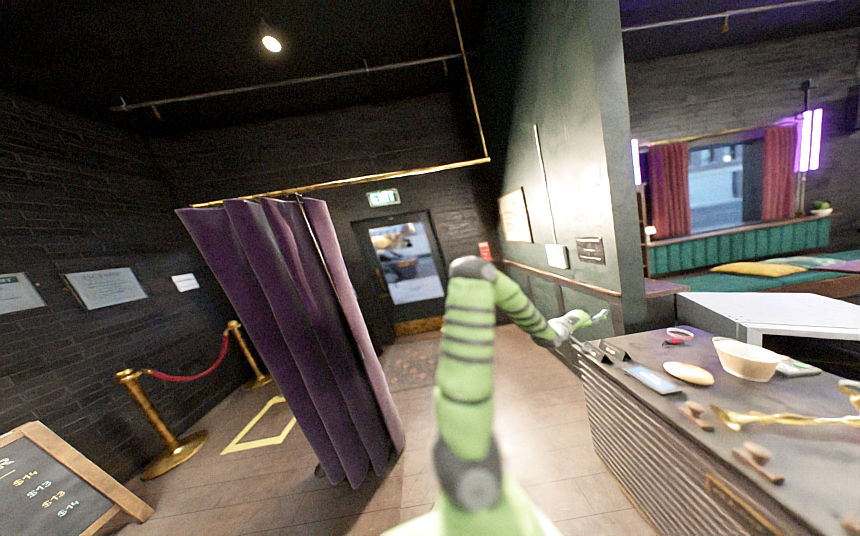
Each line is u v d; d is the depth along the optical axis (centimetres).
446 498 26.9
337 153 191.5
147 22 100.8
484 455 25.9
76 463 92.4
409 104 186.3
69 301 121.4
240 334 193.6
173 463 125.5
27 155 122.1
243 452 127.1
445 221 207.4
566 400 126.2
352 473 95.4
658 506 63.7
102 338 128.9
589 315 57.9
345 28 118.5
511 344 192.9
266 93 155.1
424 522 31.9
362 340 99.6
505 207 173.7
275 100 163.3
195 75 131.8
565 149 94.9
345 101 177.2
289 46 123.4
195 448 133.9
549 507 81.3
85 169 142.8
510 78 118.4
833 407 46.1
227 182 192.3
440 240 209.6
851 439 40.2
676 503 56.8
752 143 219.0
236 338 192.1
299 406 91.0
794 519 34.2
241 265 82.7
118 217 151.6
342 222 203.4
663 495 60.0
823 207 209.7
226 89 145.9
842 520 31.2
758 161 218.7
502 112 137.0
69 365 115.4
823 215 210.0
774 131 193.8
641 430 60.9
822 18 172.1
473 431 26.5
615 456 78.2
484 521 23.1
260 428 143.3
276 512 94.1
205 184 191.8
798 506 33.2
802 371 54.1
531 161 122.2
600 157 79.5
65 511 85.4
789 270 173.5
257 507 97.3
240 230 73.4
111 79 125.6
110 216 147.8
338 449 92.3
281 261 85.3
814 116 201.8
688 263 215.3
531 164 123.0
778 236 213.8
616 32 70.0
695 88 193.7
